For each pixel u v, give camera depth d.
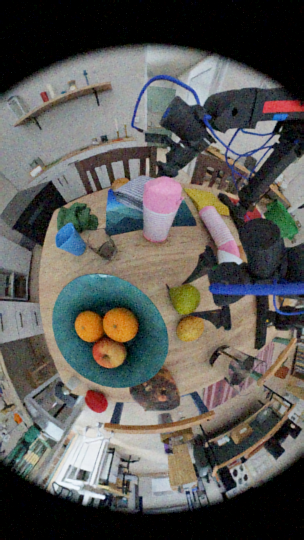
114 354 0.171
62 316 0.190
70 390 0.152
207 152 0.766
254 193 0.163
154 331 0.195
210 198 0.357
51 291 0.281
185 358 0.252
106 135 0.447
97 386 0.221
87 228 0.314
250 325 0.265
